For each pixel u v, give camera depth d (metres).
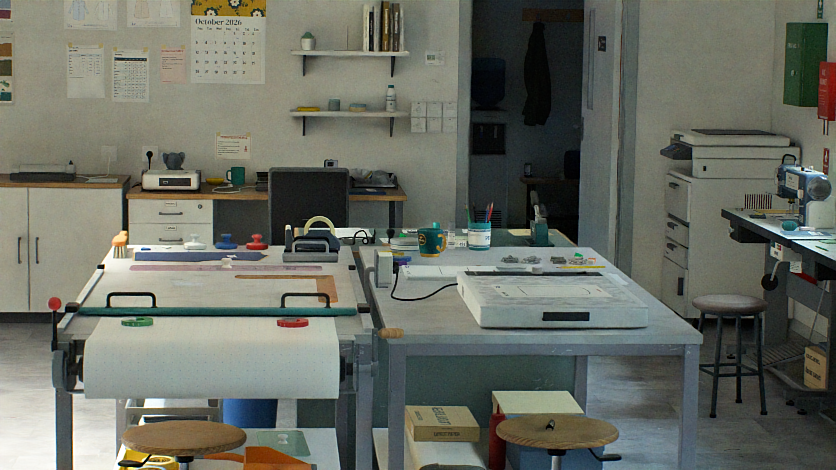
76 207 9.699
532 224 6.504
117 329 4.548
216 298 5.058
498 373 6.337
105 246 9.738
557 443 4.867
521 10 13.980
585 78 11.284
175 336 4.446
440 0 10.238
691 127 10.442
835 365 8.046
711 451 7.189
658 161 10.452
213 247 6.128
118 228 9.731
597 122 10.927
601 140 10.812
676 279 10.090
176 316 4.752
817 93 9.436
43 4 10.070
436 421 5.841
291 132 10.266
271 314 4.771
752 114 10.460
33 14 10.073
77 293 9.757
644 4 10.331
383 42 10.021
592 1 11.078
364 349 4.549
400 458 4.592
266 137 10.259
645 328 4.686
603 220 10.753
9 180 9.764
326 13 10.198
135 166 10.221
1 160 10.159
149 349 4.320
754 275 9.907
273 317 4.760
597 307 4.643
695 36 10.377
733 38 10.396
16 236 9.694
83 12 10.091
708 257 9.874
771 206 9.866
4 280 9.718
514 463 5.680
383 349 6.294
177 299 5.030
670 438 7.398
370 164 10.324
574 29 14.030
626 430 7.528
